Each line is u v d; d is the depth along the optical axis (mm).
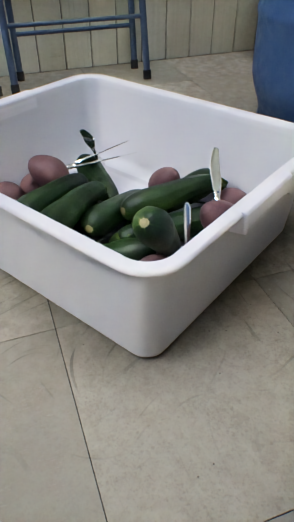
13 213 538
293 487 454
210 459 477
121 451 485
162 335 553
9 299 671
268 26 878
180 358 582
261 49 920
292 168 615
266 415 517
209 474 465
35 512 438
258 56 940
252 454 481
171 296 515
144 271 448
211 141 831
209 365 573
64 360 583
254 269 721
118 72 1544
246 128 777
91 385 551
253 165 797
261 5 901
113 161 1003
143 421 513
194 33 1643
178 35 1626
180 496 448
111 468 471
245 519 431
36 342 606
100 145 1016
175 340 606
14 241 622
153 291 491
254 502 443
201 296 600
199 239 488
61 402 533
